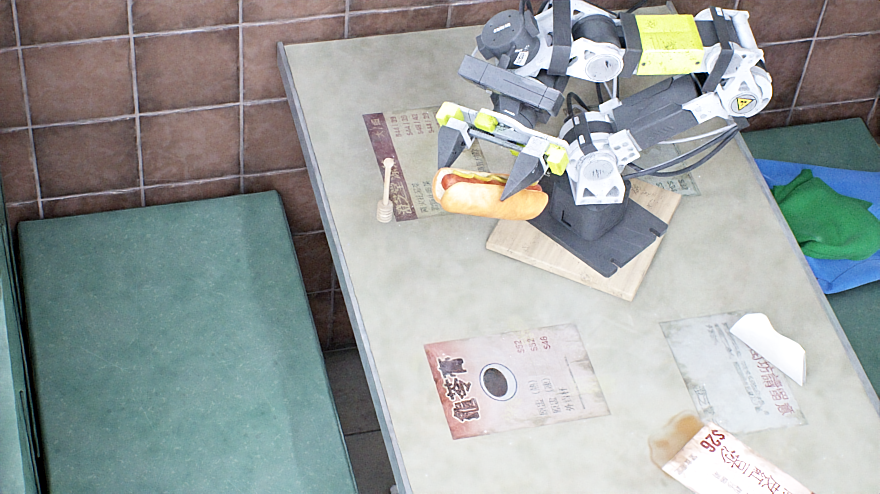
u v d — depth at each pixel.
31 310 2.527
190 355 2.492
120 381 2.452
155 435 2.394
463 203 2.006
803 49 2.805
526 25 2.020
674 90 2.153
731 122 2.470
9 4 2.349
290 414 2.435
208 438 2.397
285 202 2.774
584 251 2.248
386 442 2.081
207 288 2.580
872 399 2.151
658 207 2.325
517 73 2.048
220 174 2.690
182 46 2.479
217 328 2.530
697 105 2.130
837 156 2.878
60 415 2.404
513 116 2.048
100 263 2.597
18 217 2.652
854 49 2.836
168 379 2.460
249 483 2.352
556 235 2.264
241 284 2.590
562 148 2.032
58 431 2.386
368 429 2.981
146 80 2.510
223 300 2.567
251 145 2.660
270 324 2.543
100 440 2.381
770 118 2.913
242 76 2.553
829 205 2.746
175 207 2.686
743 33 2.084
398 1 2.516
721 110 2.142
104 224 2.651
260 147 2.668
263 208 2.699
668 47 2.052
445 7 2.547
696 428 2.097
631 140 2.159
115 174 2.635
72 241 2.622
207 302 2.562
